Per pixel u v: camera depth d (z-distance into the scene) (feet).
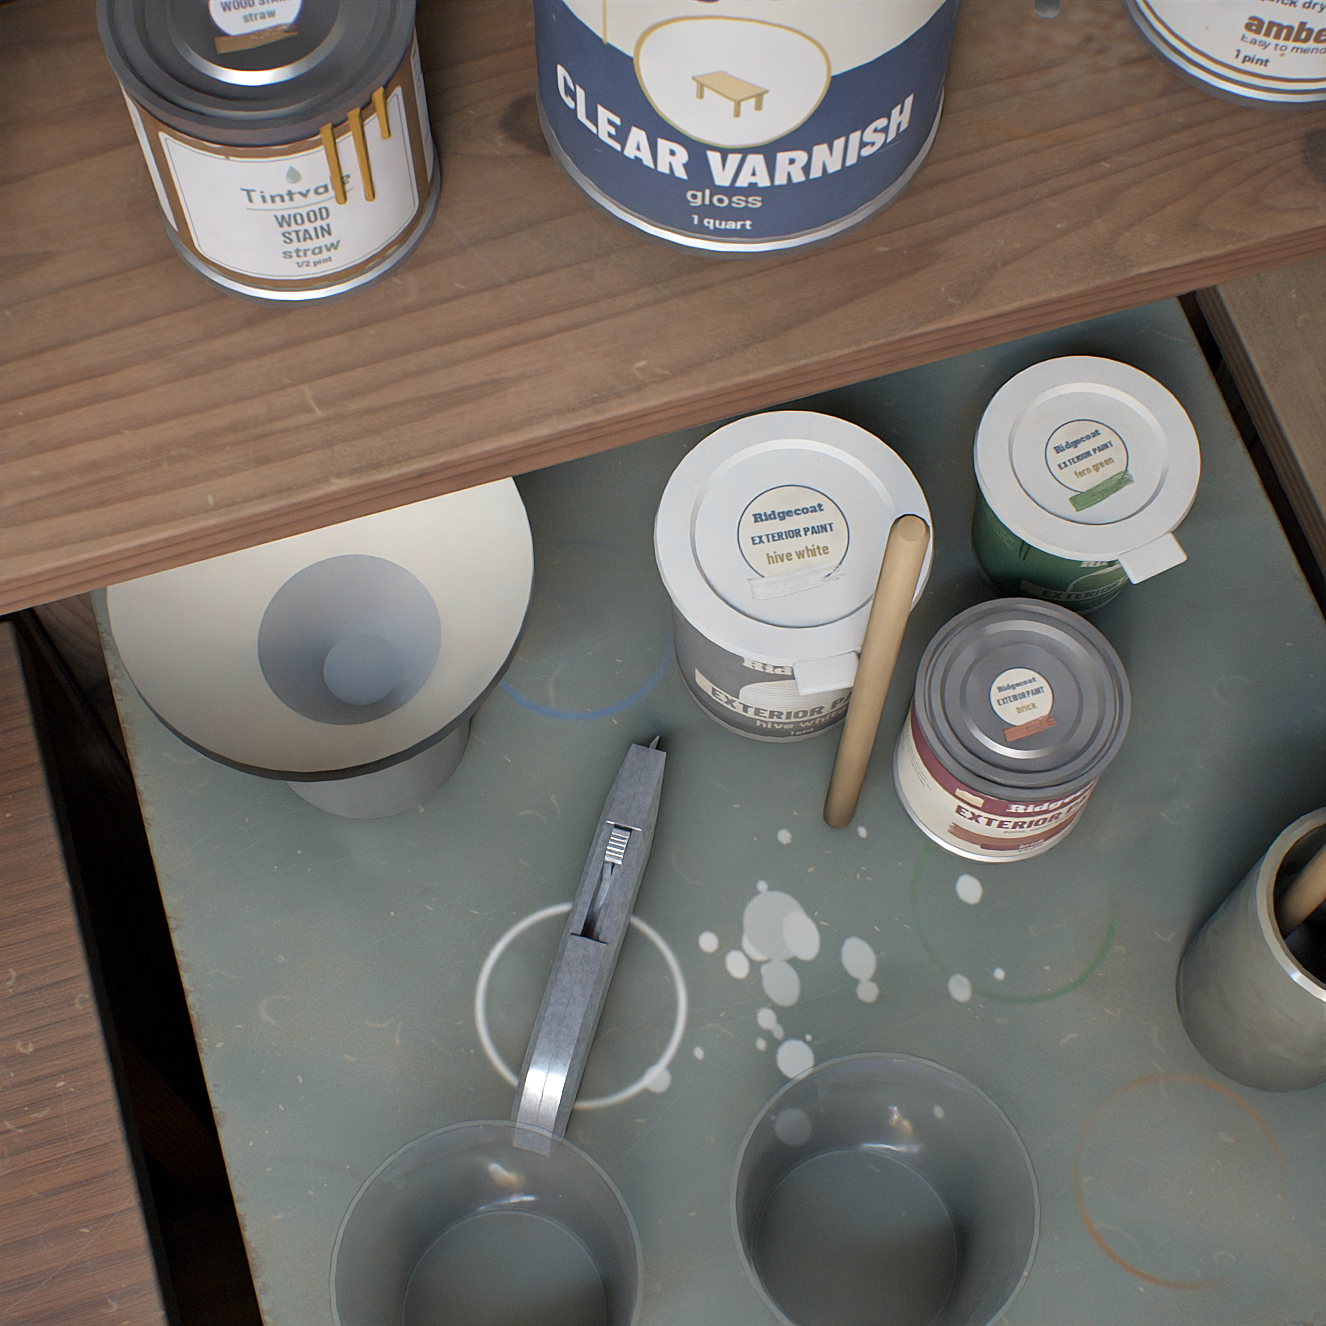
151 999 4.001
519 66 1.984
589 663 2.804
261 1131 2.587
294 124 1.667
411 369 1.871
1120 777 2.751
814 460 2.552
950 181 1.941
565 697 2.787
